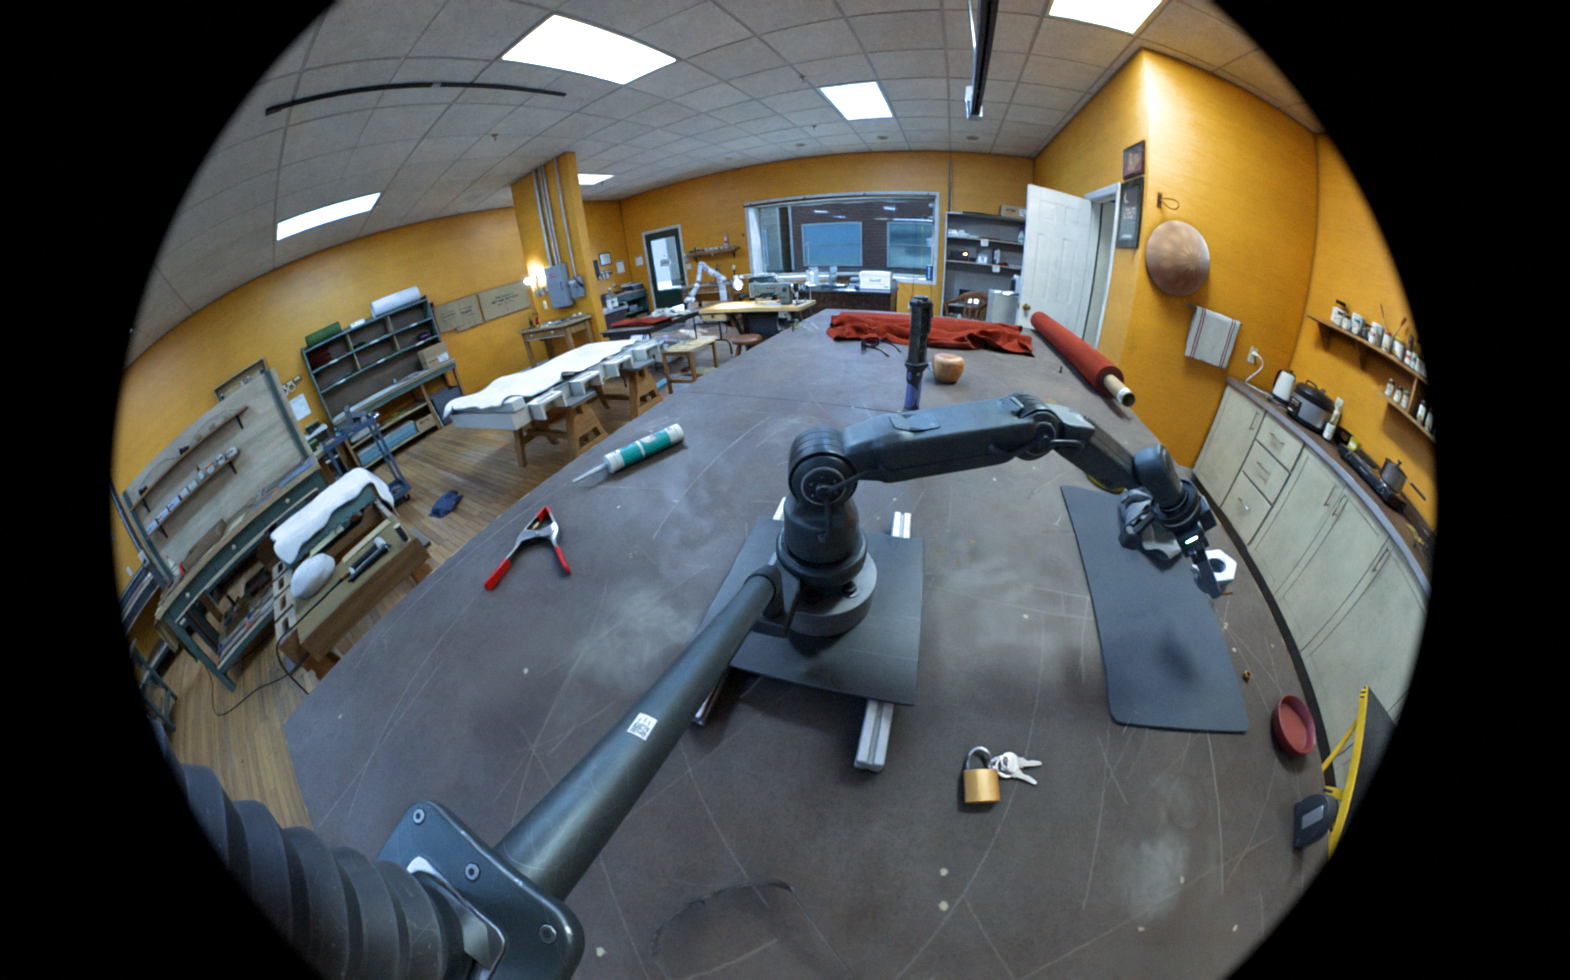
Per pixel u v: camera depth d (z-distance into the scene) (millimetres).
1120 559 530
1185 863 151
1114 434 915
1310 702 528
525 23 823
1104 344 2158
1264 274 993
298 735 286
